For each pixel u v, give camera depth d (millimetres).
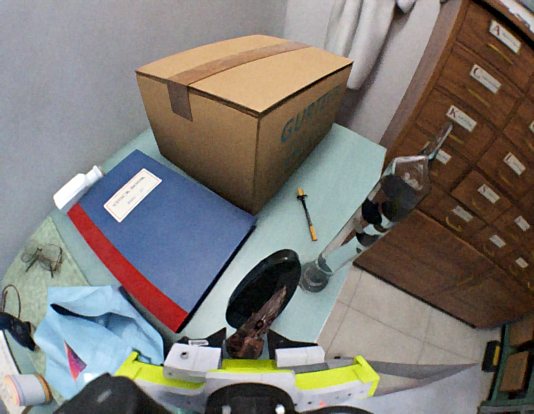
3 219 189
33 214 264
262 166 268
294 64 294
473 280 614
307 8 624
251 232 336
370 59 600
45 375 117
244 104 196
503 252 459
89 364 153
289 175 412
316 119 365
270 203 376
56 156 282
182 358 111
